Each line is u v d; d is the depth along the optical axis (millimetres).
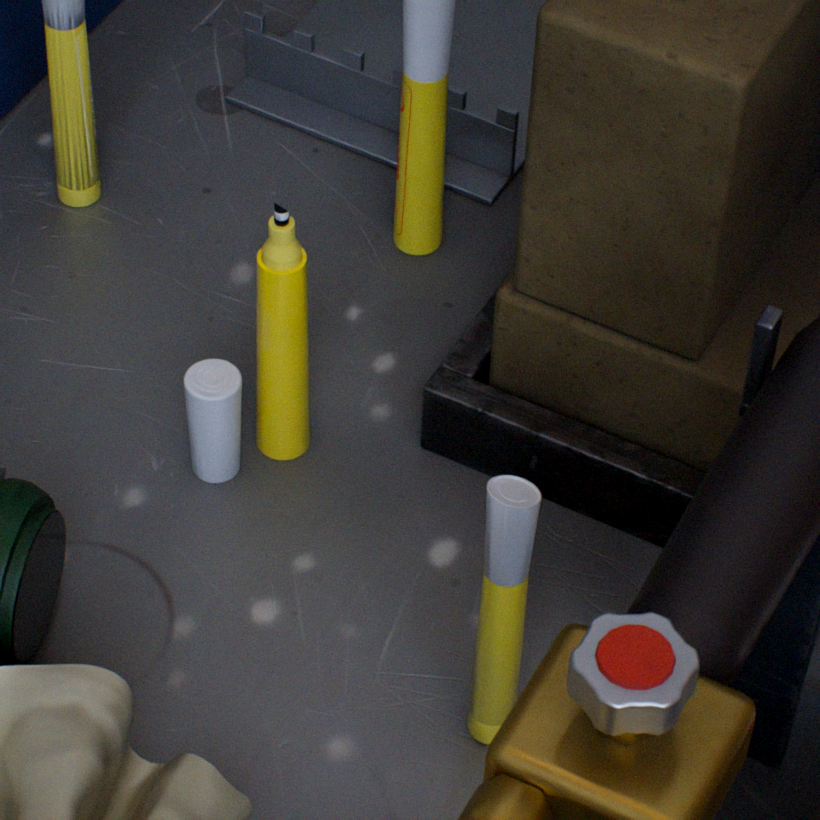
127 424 814
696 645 536
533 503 652
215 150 910
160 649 751
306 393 789
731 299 755
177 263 868
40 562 723
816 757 724
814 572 653
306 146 913
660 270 727
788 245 786
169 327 846
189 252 872
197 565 774
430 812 713
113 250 872
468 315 855
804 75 728
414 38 803
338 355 839
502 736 517
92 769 656
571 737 517
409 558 779
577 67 690
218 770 721
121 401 821
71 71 840
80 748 657
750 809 710
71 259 868
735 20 683
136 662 747
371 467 805
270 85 932
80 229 879
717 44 675
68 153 867
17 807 657
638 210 715
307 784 719
